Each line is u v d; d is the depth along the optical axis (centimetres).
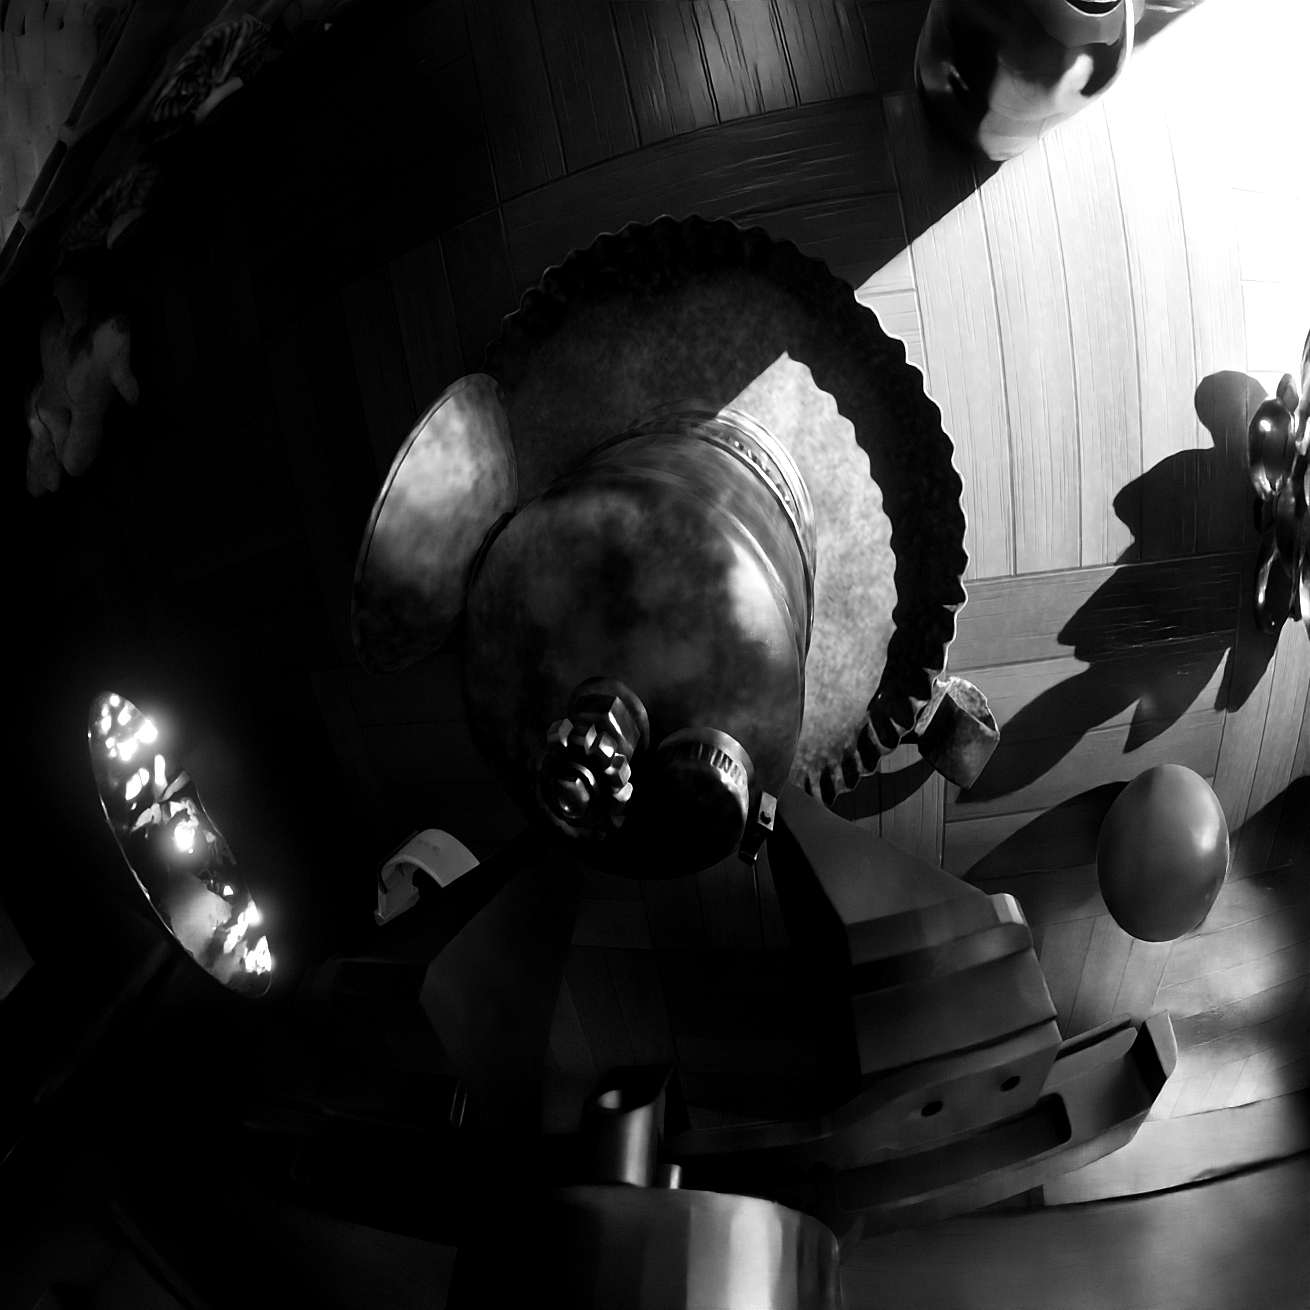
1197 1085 20.0
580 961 27.7
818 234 15.6
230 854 31.6
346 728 27.4
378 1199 8.8
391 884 26.7
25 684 19.9
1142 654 16.0
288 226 20.1
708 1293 5.1
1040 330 14.3
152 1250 17.6
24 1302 13.1
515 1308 5.2
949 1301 17.1
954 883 8.1
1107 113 11.2
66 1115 23.1
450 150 17.6
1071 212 12.8
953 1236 19.5
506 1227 6.1
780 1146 7.1
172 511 27.1
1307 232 9.2
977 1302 16.7
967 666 18.3
